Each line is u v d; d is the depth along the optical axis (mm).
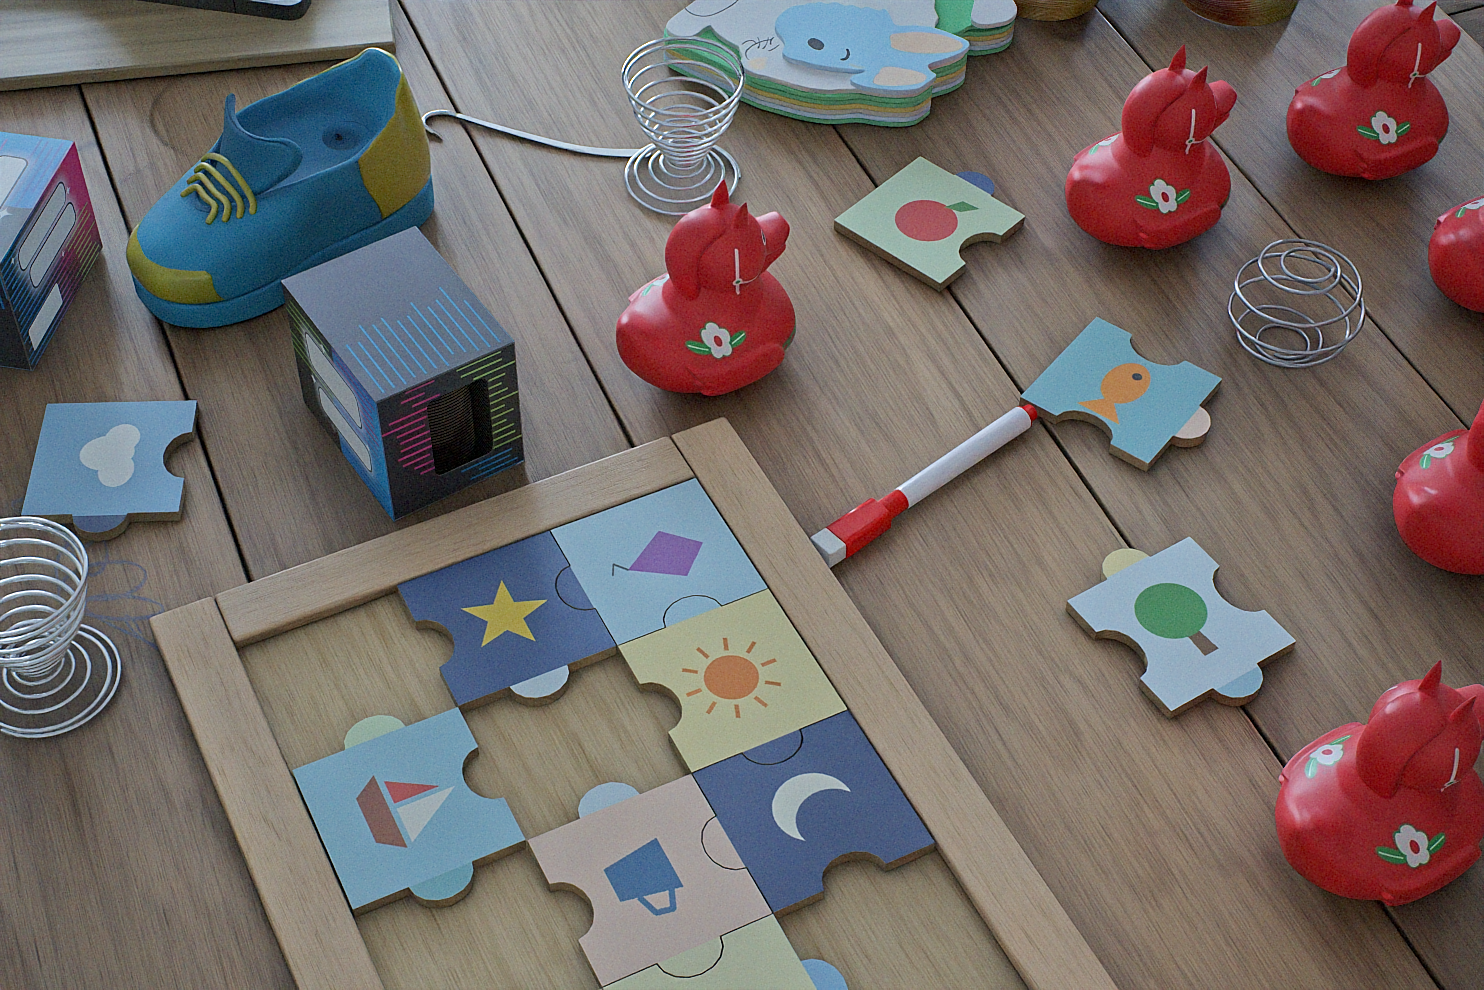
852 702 874
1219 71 1175
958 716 885
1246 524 957
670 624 901
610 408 1000
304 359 966
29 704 884
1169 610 915
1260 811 856
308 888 813
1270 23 1204
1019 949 799
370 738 860
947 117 1146
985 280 1061
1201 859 841
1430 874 804
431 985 795
